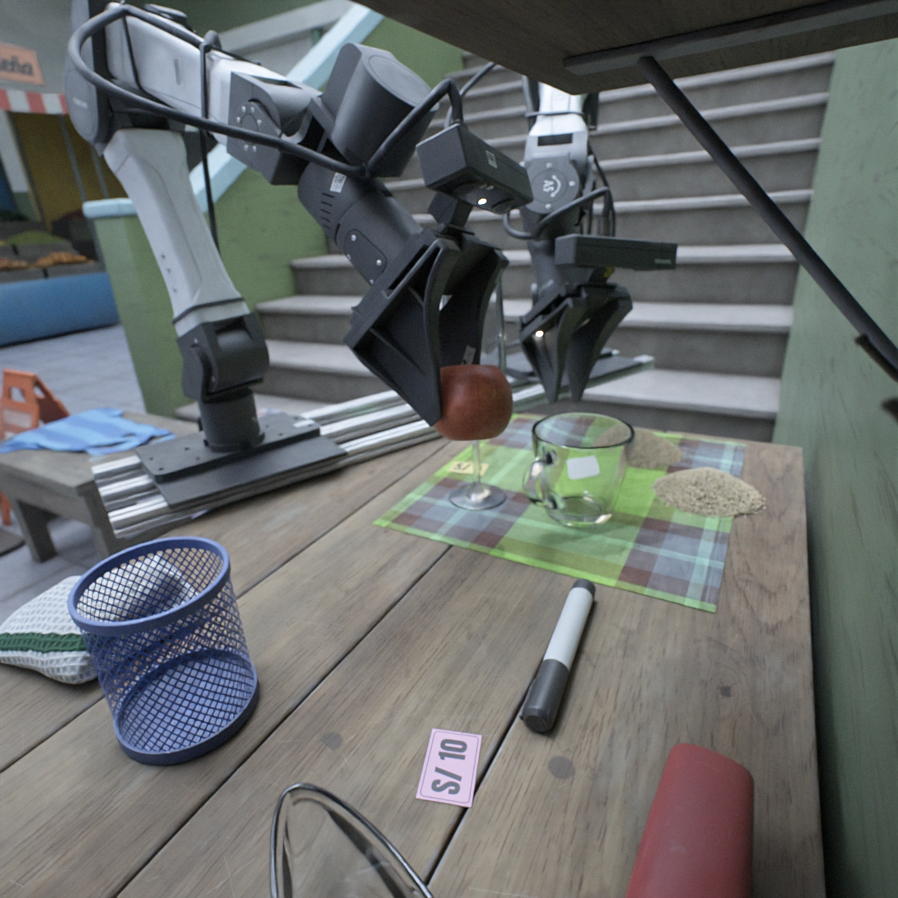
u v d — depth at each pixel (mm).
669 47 247
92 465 1572
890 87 584
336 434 732
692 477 545
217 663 376
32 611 394
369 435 760
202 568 352
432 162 330
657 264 541
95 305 6385
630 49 253
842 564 371
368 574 465
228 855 264
